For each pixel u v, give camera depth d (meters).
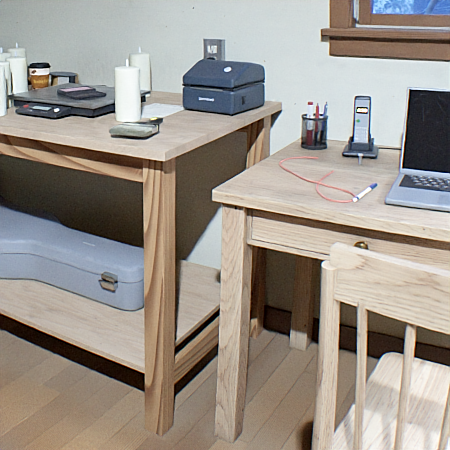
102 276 1.920
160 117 1.758
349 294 0.777
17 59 2.130
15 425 1.647
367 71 1.841
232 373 1.516
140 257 1.964
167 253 1.533
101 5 2.456
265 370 1.873
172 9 2.256
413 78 1.755
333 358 0.817
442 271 0.691
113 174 1.601
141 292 1.916
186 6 2.218
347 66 1.879
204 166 2.243
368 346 1.897
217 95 1.829
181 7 2.231
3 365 1.958
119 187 2.501
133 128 1.561
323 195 1.399
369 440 0.933
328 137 1.941
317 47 1.934
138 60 2.167
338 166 1.625
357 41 1.836
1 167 2.936
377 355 1.879
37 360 1.988
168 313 1.558
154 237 1.528
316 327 2.011
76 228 2.676
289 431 1.566
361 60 1.849
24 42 2.746
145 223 1.541
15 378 1.883
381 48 1.792
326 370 0.823
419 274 0.702
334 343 0.812
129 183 2.467
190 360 1.717
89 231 2.630
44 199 2.779
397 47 1.761
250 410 1.676
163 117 1.827
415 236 1.186
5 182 2.931
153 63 2.333
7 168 2.910
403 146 1.493
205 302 1.955
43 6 2.651
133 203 2.465
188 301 1.968
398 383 1.083
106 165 1.612
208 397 1.753
